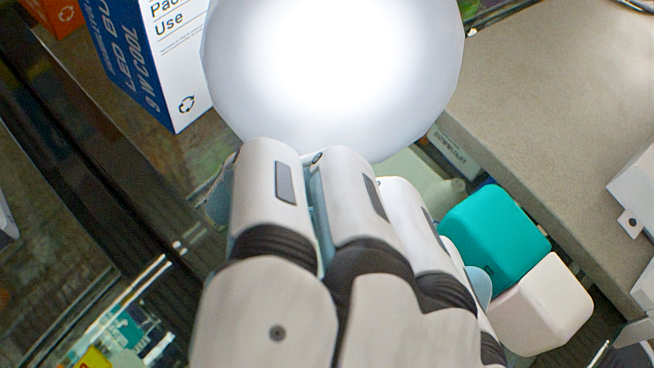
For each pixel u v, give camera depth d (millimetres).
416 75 121
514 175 247
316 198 99
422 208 120
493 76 254
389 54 111
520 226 201
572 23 290
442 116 245
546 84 267
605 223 262
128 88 188
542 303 198
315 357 65
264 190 74
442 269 98
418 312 85
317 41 102
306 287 64
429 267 98
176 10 137
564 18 288
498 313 224
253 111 119
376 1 101
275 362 60
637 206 262
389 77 116
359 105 119
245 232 67
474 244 198
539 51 271
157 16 131
